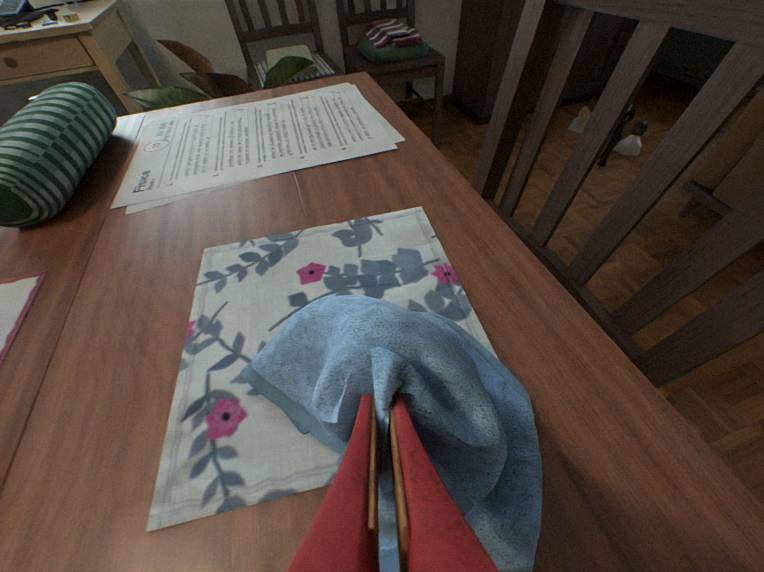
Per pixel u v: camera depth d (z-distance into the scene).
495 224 0.254
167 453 0.159
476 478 0.126
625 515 0.133
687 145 0.285
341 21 1.546
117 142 0.392
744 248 0.265
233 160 0.344
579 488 0.140
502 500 0.129
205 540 0.137
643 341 0.981
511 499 0.127
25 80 1.066
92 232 0.279
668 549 0.126
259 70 1.450
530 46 0.385
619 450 0.149
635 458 0.146
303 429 0.161
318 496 0.144
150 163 0.351
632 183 0.336
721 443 0.793
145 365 0.192
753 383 0.881
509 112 0.445
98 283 0.239
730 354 0.937
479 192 0.551
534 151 0.448
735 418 0.828
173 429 0.166
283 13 1.474
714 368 0.914
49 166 0.279
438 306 0.206
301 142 0.360
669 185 0.308
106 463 0.158
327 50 1.705
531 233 0.490
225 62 1.604
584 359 0.178
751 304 0.251
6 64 1.004
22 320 0.220
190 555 0.134
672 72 1.938
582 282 0.423
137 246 0.263
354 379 0.106
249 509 0.143
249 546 0.134
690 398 0.866
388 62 1.427
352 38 1.701
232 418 0.168
